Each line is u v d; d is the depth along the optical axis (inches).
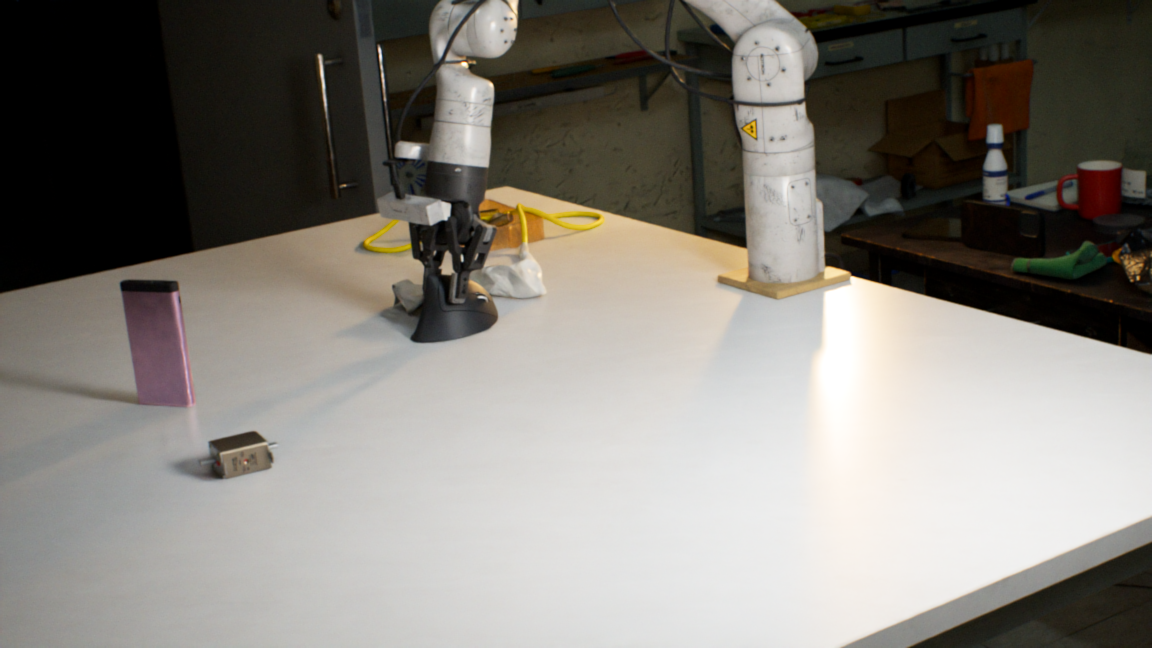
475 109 84.27
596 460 68.85
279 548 62.86
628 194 201.28
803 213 88.60
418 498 66.43
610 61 192.05
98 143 274.75
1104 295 105.95
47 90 316.81
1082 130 240.26
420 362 82.50
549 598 57.38
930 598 55.41
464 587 58.65
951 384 74.30
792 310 86.18
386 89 144.98
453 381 79.46
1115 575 60.53
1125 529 59.65
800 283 89.13
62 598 60.12
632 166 200.75
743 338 82.45
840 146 217.15
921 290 213.01
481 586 58.63
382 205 84.39
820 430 70.23
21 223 286.18
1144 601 131.34
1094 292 106.68
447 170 84.37
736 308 87.19
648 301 89.49
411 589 58.80
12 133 343.95
